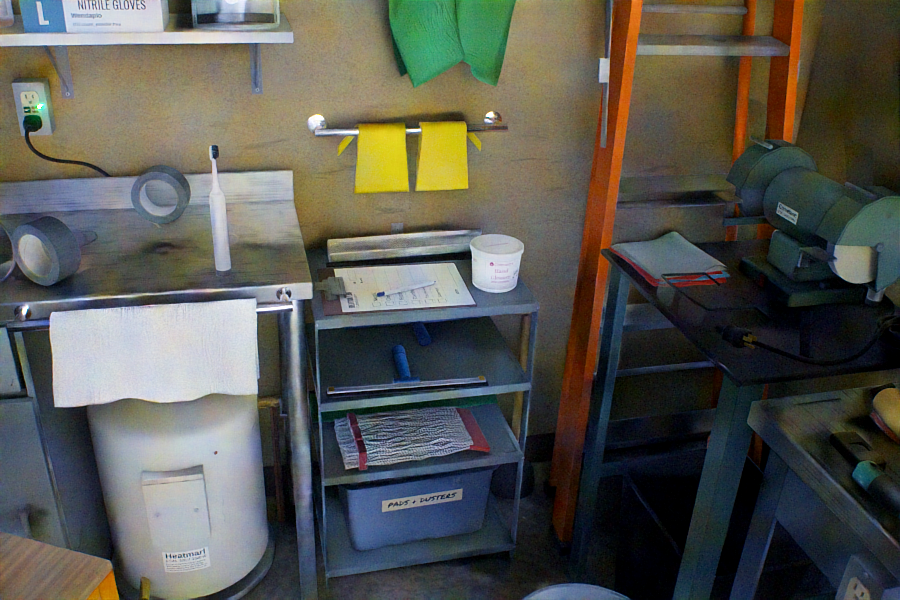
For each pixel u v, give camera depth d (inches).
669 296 56.09
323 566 79.97
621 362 93.04
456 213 79.63
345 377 71.64
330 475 71.77
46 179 68.67
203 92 68.76
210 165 71.65
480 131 73.05
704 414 84.10
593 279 73.76
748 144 84.34
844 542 40.92
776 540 67.60
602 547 83.95
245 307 54.24
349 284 70.08
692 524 55.91
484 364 74.63
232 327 54.35
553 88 76.36
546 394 92.40
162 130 69.30
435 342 77.92
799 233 56.67
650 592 69.14
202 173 69.83
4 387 56.39
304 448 64.82
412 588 77.91
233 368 55.56
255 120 70.89
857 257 53.07
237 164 72.21
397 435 75.18
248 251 62.08
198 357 54.65
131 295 54.77
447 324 81.29
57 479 62.05
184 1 65.24
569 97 77.16
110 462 67.65
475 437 76.39
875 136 74.53
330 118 72.45
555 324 88.41
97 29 55.76
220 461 69.03
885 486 37.71
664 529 64.92
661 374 95.34
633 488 69.39
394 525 78.17
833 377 82.70
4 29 55.93
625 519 72.65
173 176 65.04
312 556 70.17
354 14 68.99
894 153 72.45
